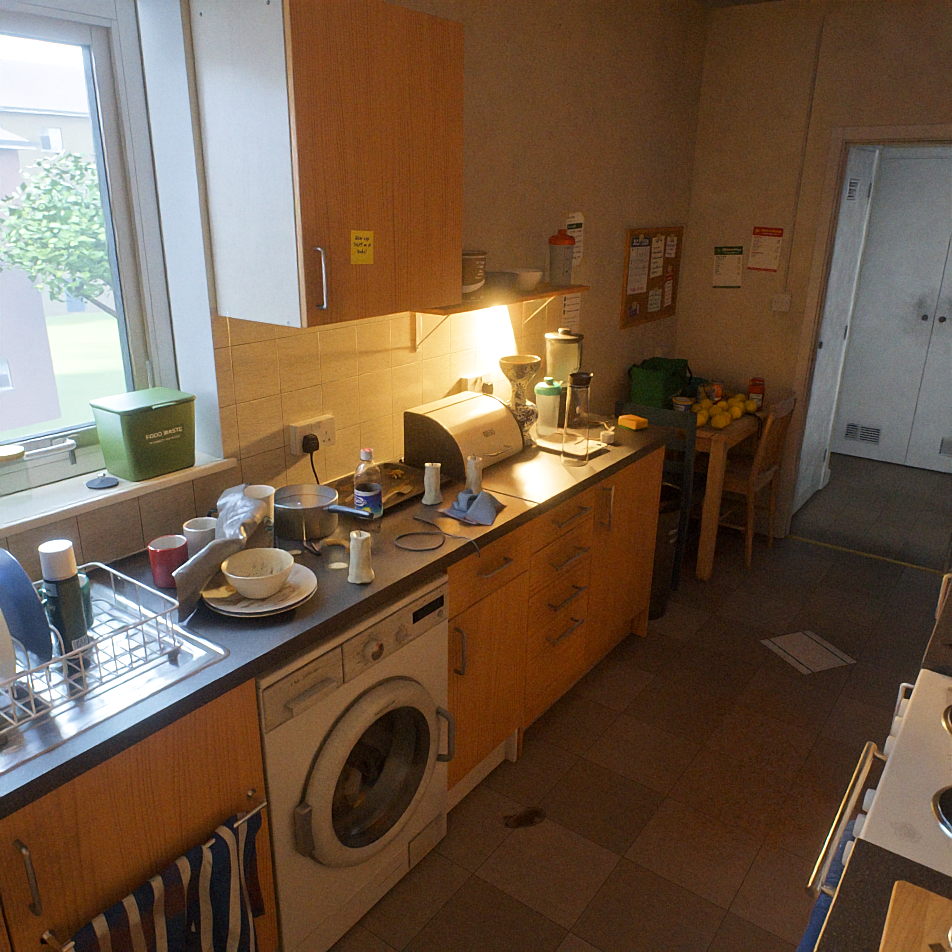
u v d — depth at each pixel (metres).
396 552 1.972
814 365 4.067
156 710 1.362
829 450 5.051
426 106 1.979
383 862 2.052
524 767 2.590
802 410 4.122
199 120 1.845
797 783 2.537
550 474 2.537
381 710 1.824
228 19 1.705
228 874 1.489
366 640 1.796
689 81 3.877
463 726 2.253
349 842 1.860
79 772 1.262
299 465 2.325
